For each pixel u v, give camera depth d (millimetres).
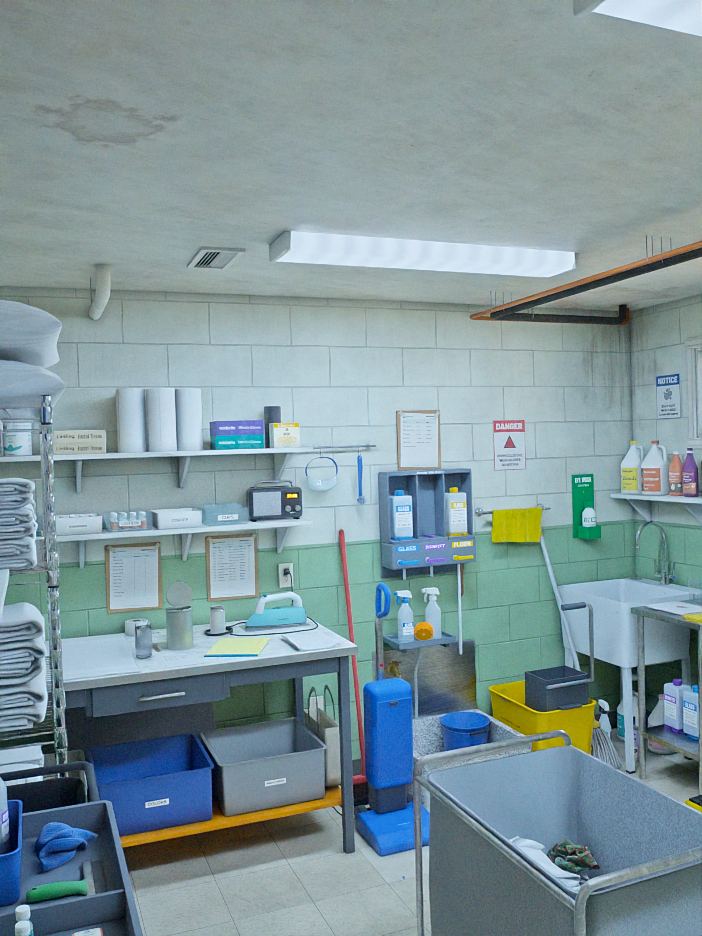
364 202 2477
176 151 2000
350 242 2860
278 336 3959
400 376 4202
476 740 4045
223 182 2247
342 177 2239
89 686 2940
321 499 4050
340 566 4091
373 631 4162
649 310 4586
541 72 1627
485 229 2832
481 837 2010
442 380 4292
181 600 3332
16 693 2088
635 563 4778
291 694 4003
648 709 4712
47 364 2482
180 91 1664
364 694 3549
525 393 4482
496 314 4092
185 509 3780
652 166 2211
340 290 3857
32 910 1350
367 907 2951
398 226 2761
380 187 2337
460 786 2351
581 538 4632
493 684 4429
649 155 2123
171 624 3339
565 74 1638
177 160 2063
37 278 3363
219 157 2053
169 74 1585
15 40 1424
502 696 4199
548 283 3833
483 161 2143
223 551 3864
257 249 3016
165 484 3767
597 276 3242
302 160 2096
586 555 4646
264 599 3723
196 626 3793
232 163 2100
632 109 1821
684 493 4225
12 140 1883
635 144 2041
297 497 3849
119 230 2690
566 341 4579
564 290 3562
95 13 1349
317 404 4037
